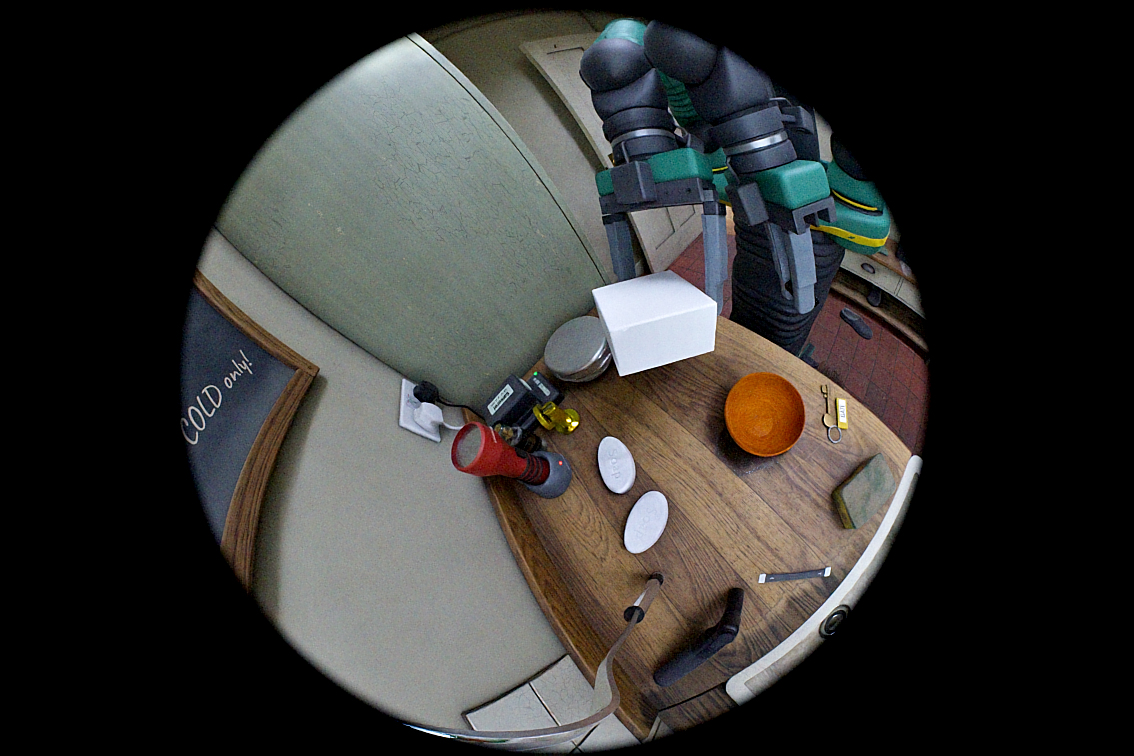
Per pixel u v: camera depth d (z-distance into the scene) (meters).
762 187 0.096
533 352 0.593
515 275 0.462
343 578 0.102
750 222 0.125
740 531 0.210
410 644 0.093
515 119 0.822
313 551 0.096
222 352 0.085
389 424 0.316
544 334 0.580
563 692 0.108
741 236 0.461
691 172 0.115
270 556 0.057
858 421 0.154
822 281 0.318
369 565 0.133
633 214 1.332
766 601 0.132
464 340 0.487
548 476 0.362
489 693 0.082
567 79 0.608
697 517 0.255
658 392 0.387
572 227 0.458
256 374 0.128
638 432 0.372
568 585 0.289
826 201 0.059
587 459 0.398
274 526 0.078
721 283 0.172
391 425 0.319
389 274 0.338
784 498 0.194
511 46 0.428
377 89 0.113
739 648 0.108
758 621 0.120
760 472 0.233
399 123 0.184
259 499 0.072
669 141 0.117
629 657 0.174
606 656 0.075
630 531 0.274
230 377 0.090
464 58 0.416
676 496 0.288
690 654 0.119
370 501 0.193
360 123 0.146
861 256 0.435
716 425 0.304
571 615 0.232
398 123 0.183
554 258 0.479
